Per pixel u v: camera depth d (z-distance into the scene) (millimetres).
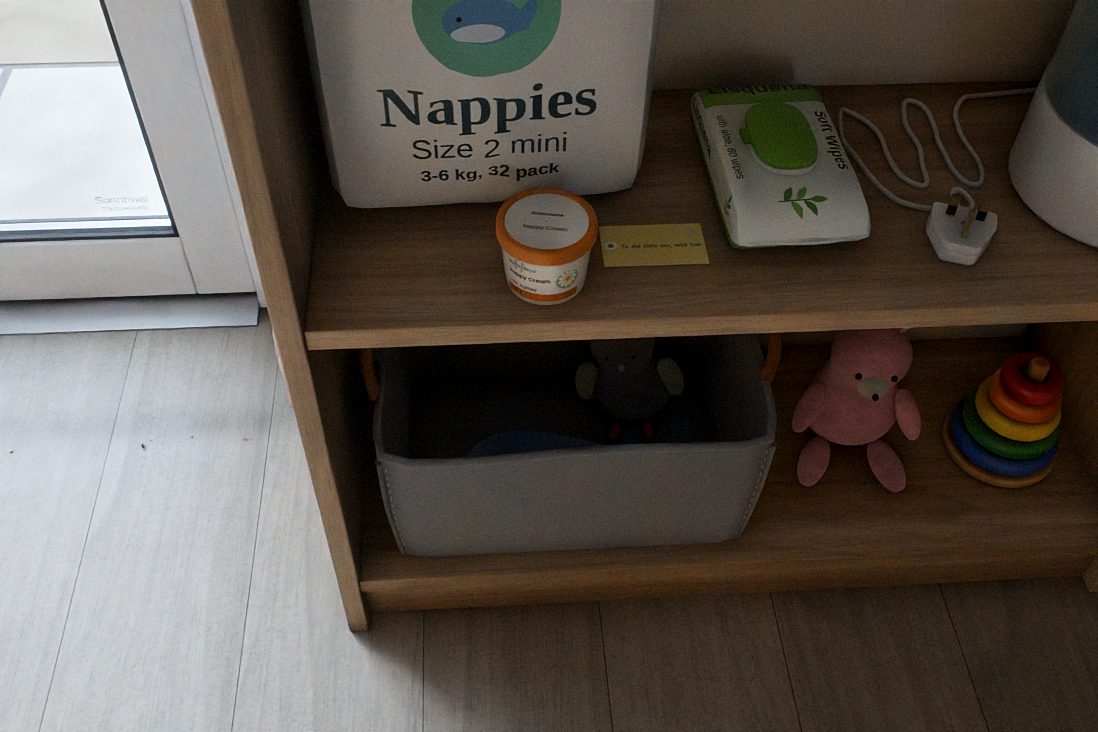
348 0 705
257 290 1371
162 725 1035
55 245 1309
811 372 1222
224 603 1120
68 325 1364
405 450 1107
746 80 974
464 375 1191
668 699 1061
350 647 1091
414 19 716
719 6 917
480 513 991
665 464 955
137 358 1336
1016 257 839
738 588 1129
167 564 1149
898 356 1033
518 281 783
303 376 803
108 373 1319
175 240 1316
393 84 753
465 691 1062
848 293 810
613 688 1067
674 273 820
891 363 1032
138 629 1099
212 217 1292
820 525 1089
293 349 781
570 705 1055
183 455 1241
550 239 759
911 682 1077
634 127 816
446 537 1025
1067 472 1137
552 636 1102
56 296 1371
